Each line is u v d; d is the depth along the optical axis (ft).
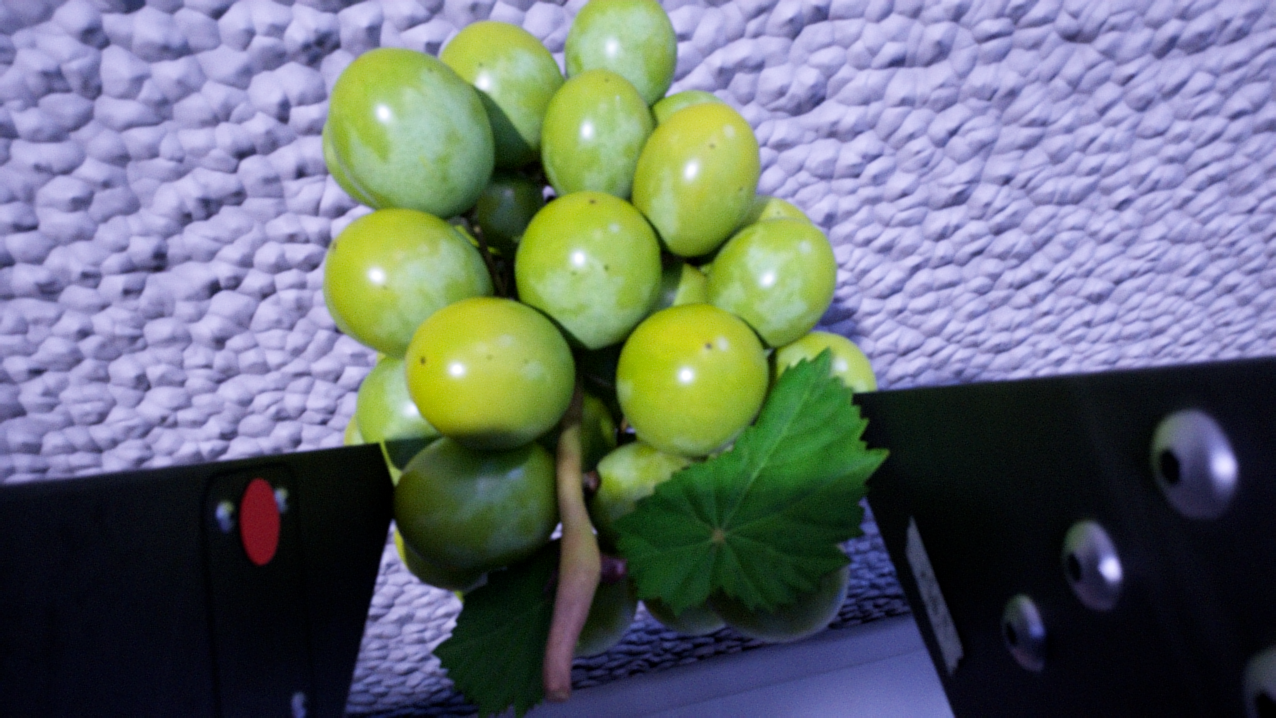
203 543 0.242
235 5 0.640
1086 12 0.798
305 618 0.307
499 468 0.401
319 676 0.314
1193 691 0.167
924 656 1.316
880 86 0.806
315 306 0.844
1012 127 0.872
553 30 0.704
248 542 0.267
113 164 0.704
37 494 0.178
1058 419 0.210
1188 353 1.215
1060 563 0.217
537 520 0.407
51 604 0.179
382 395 0.443
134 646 0.206
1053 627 0.224
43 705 0.174
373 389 0.447
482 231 0.517
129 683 0.202
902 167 0.878
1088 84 0.855
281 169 0.737
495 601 0.453
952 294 1.026
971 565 0.278
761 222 0.437
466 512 0.392
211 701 0.238
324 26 0.664
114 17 0.629
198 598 0.237
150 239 0.757
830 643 1.351
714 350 0.377
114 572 0.201
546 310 0.408
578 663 1.473
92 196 0.719
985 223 0.957
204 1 0.634
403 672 1.369
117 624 0.200
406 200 0.425
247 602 0.265
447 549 0.397
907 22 0.766
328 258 0.402
